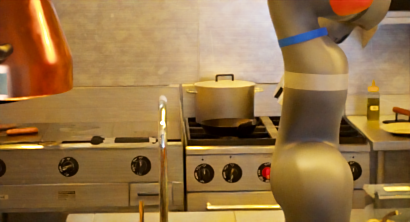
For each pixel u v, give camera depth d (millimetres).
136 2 5633
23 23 1100
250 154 4941
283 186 2501
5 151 4902
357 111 5704
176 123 5503
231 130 5010
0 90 1082
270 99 5637
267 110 5643
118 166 4927
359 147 4942
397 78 5726
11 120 5565
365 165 4965
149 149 4923
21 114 5563
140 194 4900
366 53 5705
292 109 2518
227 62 5685
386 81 5726
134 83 5682
